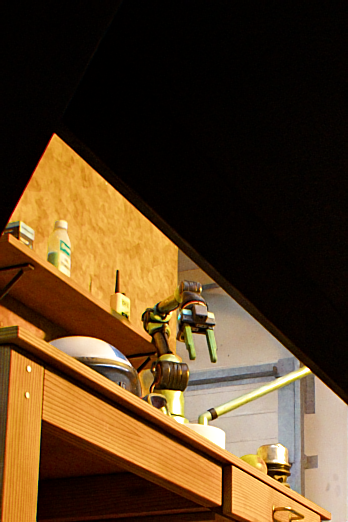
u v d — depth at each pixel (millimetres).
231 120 286
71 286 2543
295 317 365
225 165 308
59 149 2877
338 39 252
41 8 149
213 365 5683
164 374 2753
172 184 282
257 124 288
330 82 269
